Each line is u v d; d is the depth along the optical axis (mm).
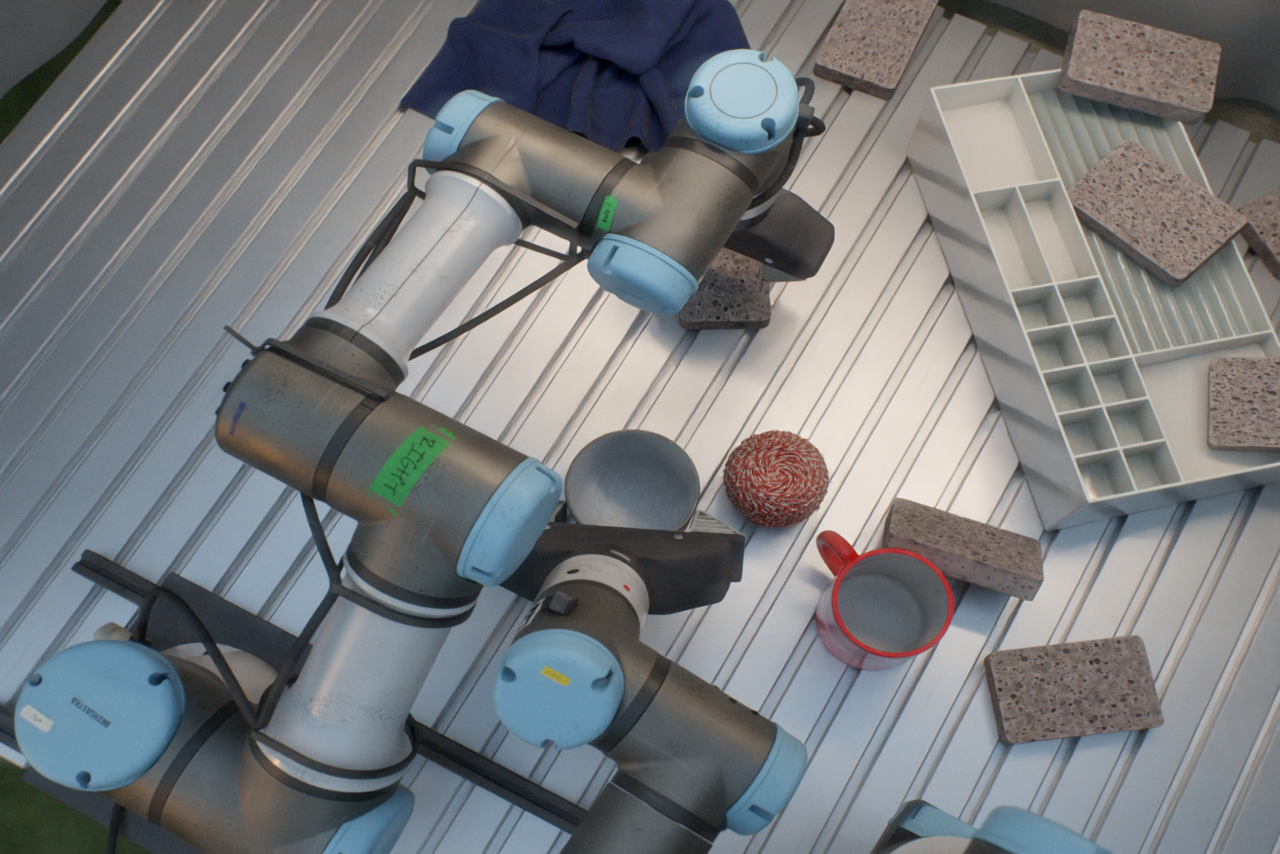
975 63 1176
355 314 733
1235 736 977
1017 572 952
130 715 763
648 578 826
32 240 1115
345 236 1114
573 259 806
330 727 736
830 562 990
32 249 1113
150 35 1179
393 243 765
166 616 986
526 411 1075
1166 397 994
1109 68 1032
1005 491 1050
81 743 758
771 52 1167
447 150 795
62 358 1081
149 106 1156
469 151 785
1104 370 989
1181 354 993
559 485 710
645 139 1128
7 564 1027
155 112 1154
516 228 789
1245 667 993
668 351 1078
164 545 1030
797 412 1060
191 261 1108
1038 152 1041
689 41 1170
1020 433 1026
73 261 1109
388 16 1183
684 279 775
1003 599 1011
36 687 768
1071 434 985
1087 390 971
